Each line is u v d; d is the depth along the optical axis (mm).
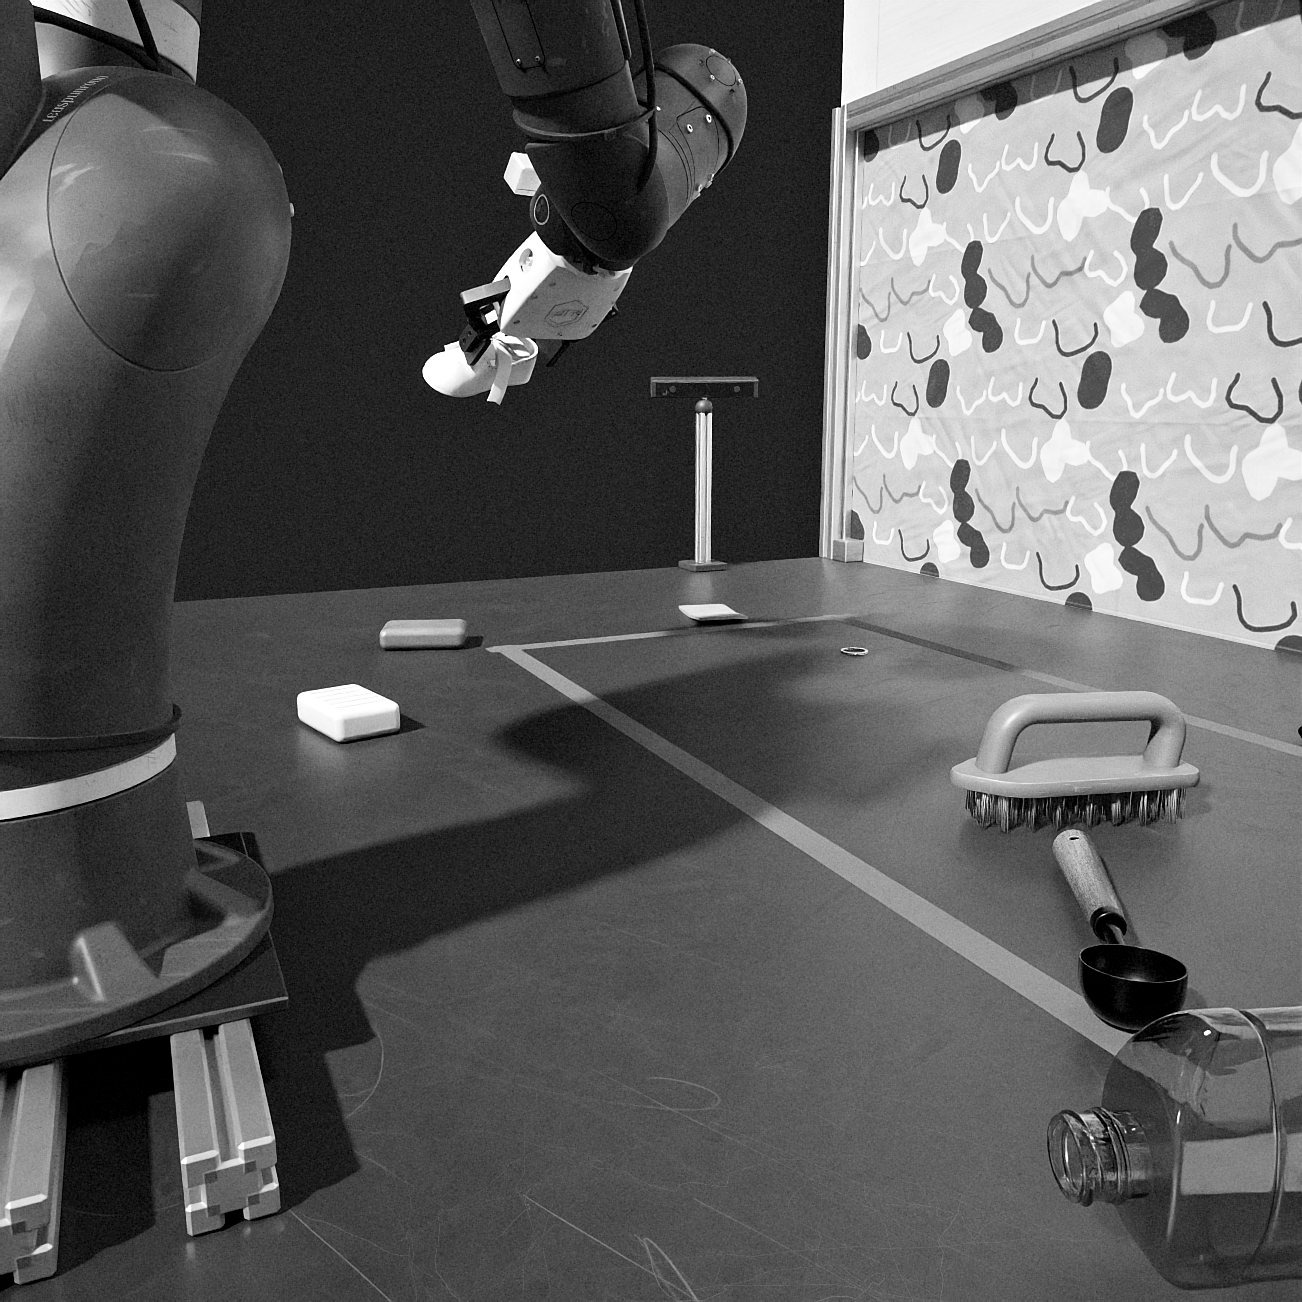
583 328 1039
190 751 908
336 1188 404
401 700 1059
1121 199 1394
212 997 463
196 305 439
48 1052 429
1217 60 1259
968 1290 357
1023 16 2209
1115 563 1452
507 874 671
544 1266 368
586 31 665
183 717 1005
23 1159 374
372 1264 369
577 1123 440
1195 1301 353
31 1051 422
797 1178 409
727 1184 406
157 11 606
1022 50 1479
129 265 421
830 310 1907
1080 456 1489
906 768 861
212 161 447
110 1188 405
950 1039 497
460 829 741
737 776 844
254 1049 439
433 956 573
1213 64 1264
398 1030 506
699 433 1815
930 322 1738
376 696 966
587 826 746
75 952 454
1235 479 1284
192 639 1331
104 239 418
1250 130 1231
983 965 561
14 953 443
